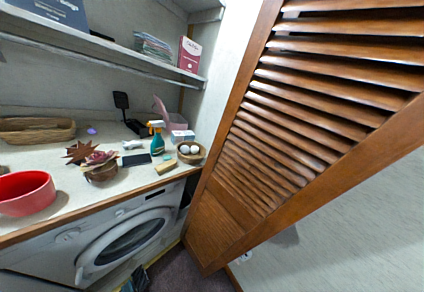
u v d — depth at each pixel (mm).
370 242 335
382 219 312
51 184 312
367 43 180
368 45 178
